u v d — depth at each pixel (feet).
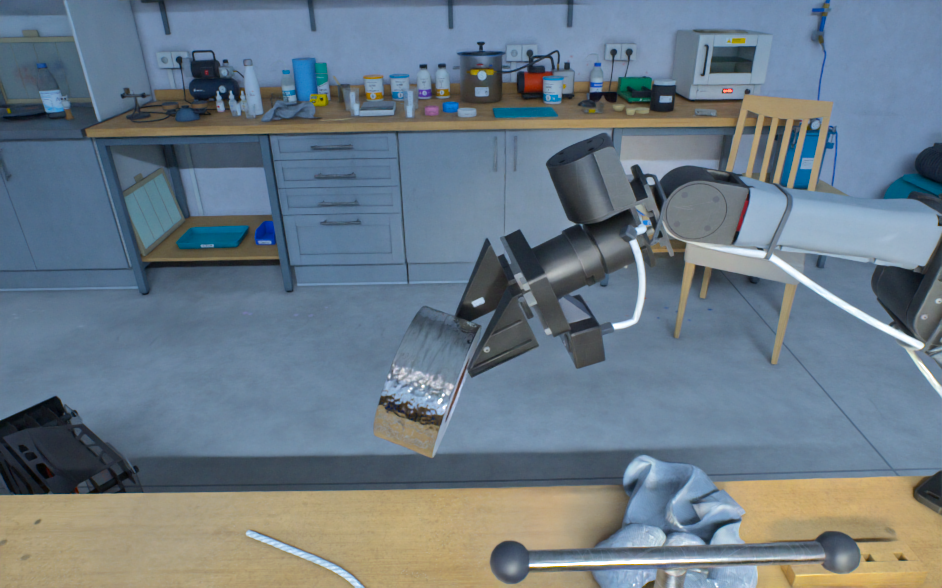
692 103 10.287
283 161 9.638
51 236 10.153
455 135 9.493
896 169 12.185
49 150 9.499
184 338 9.300
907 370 8.270
